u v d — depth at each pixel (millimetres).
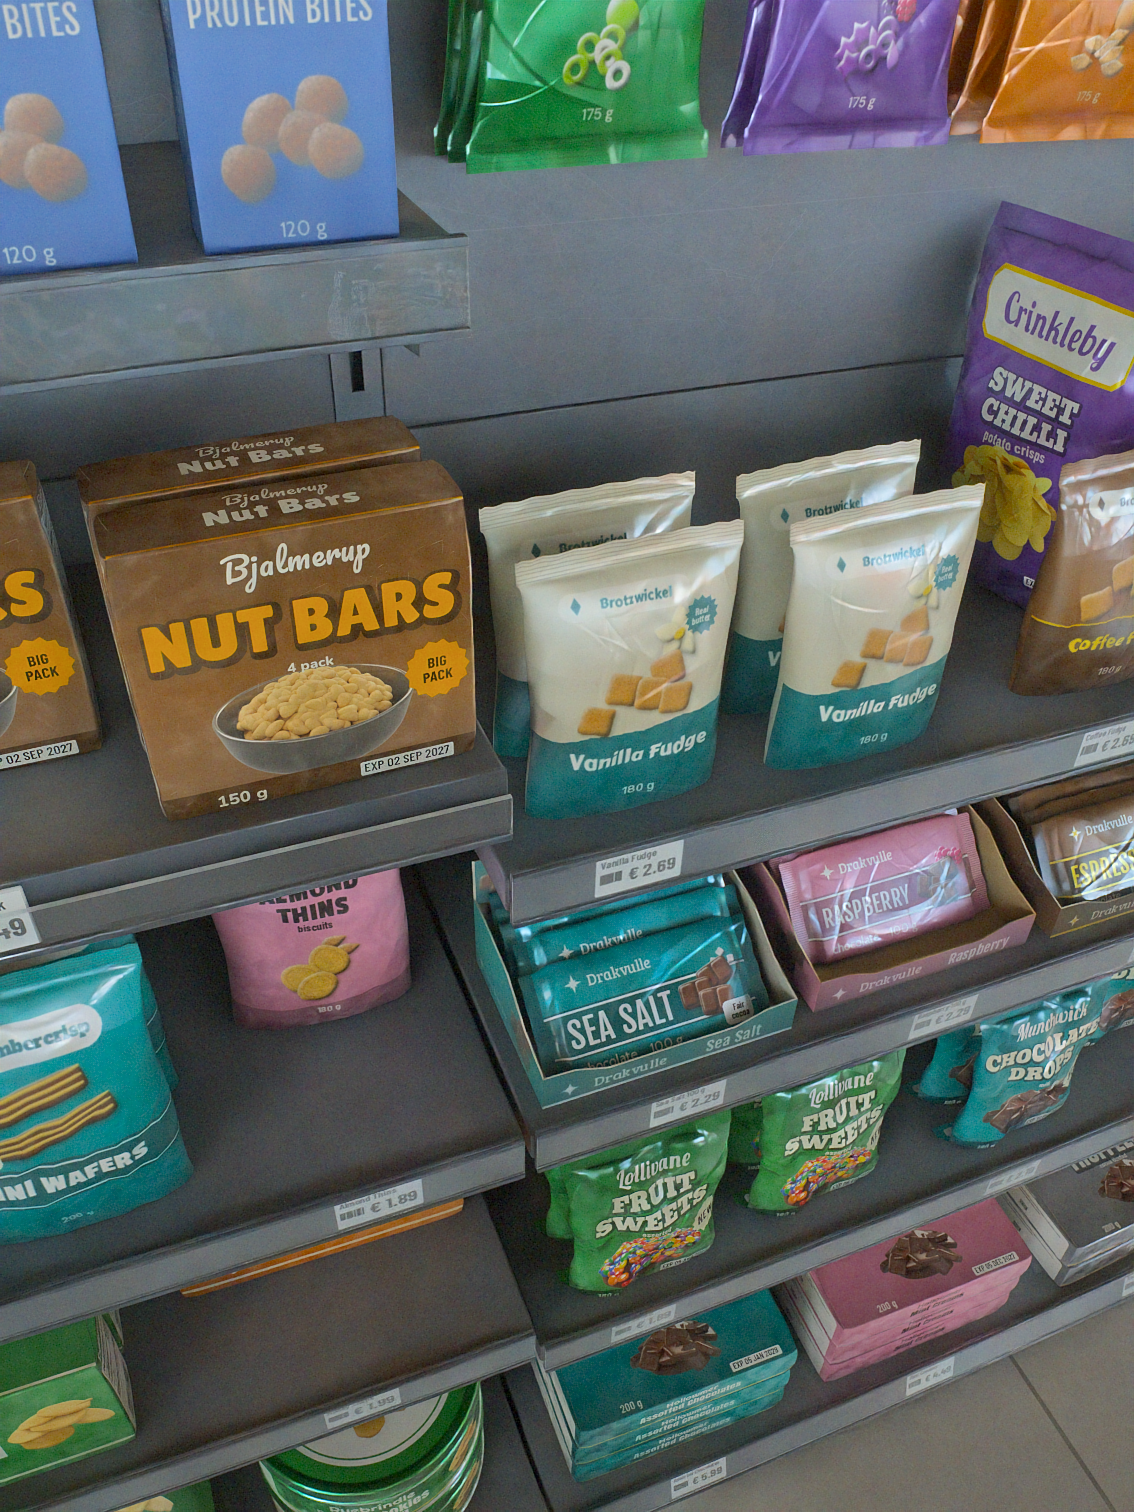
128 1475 747
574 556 593
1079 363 749
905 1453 1149
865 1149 927
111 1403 729
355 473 513
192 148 416
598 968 760
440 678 543
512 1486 996
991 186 794
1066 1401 1188
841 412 860
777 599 701
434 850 567
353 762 553
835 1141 886
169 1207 678
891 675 678
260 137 422
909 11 541
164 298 420
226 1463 783
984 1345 1101
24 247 416
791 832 698
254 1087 744
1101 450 765
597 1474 997
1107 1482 1126
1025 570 834
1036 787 892
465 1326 837
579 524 646
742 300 778
